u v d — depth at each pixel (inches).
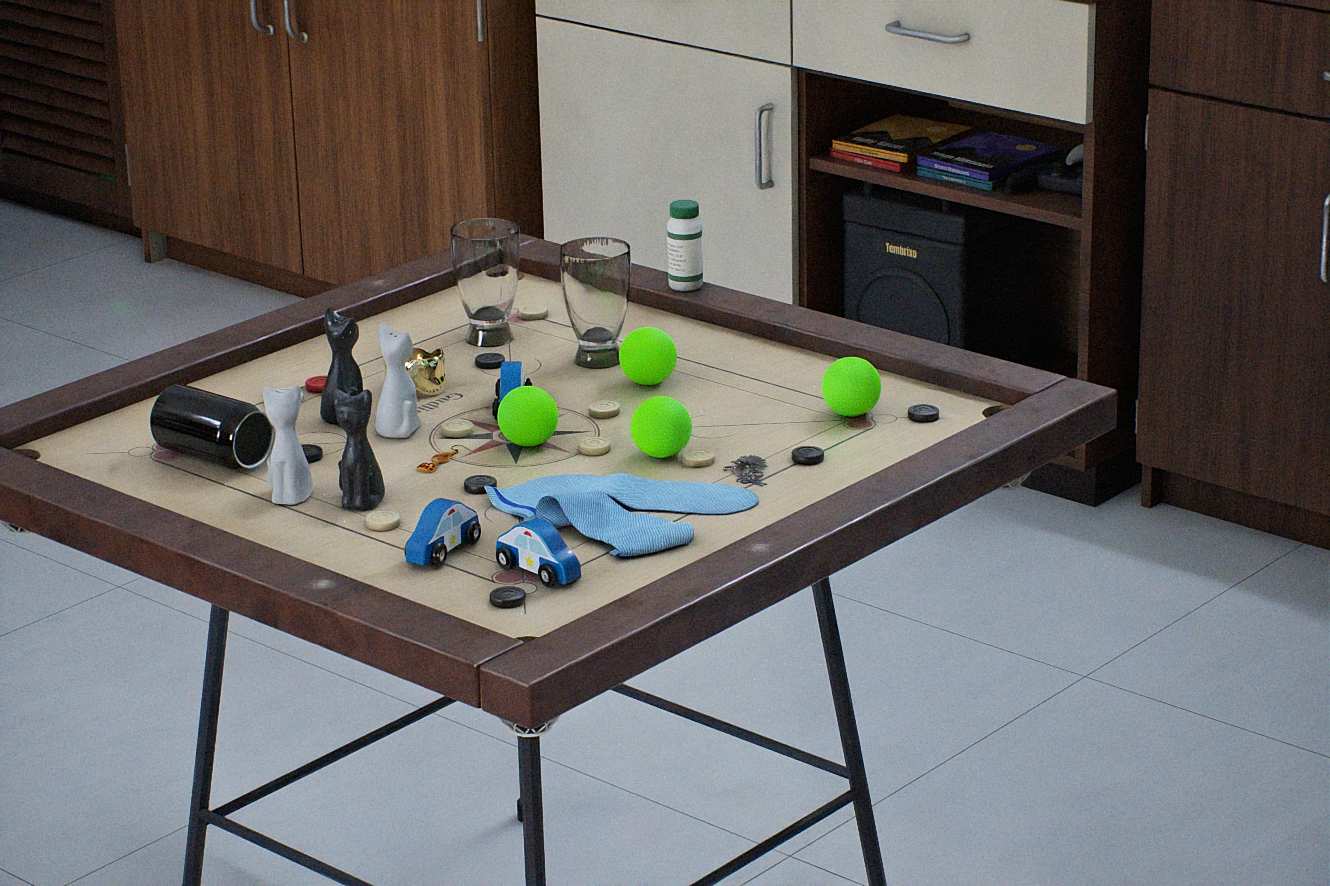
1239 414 172.50
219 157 214.63
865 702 157.64
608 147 193.95
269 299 216.67
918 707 157.00
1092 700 157.27
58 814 148.59
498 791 149.79
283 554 111.70
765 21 182.50
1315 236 165.91
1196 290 171.98
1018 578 171.08
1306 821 145.28
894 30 174.62
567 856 143.84
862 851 131.95
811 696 158.40
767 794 148.92
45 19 227.15
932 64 175.30
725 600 108.49
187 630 167.26
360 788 150.37
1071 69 169.12
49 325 212.74
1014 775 150.12
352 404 116.16
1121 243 175.01
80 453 123.28
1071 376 189.71
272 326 134.04
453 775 151.39
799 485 118.66
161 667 163.14
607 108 193.03
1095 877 140.98
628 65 190.78
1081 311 174.45
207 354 131.00
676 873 142.18
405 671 105.62
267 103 209.60
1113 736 153.61
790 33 181.56
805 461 120.40
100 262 224.99
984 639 164.08
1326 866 141.40
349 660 163.44
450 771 151.78
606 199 195.39
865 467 120.16
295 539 114.99
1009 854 143.09
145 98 218.13
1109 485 180.51
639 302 138.09
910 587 170.31
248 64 209.72
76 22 225.05
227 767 152.66
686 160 189.91
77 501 116.63
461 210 200.03
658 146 191.11
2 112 234.12
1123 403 179.13
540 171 201.33
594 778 150.80
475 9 193.83
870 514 113.99
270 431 121.49
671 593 107.90
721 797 148.75
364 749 154.11
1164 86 169.47
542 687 102.09
